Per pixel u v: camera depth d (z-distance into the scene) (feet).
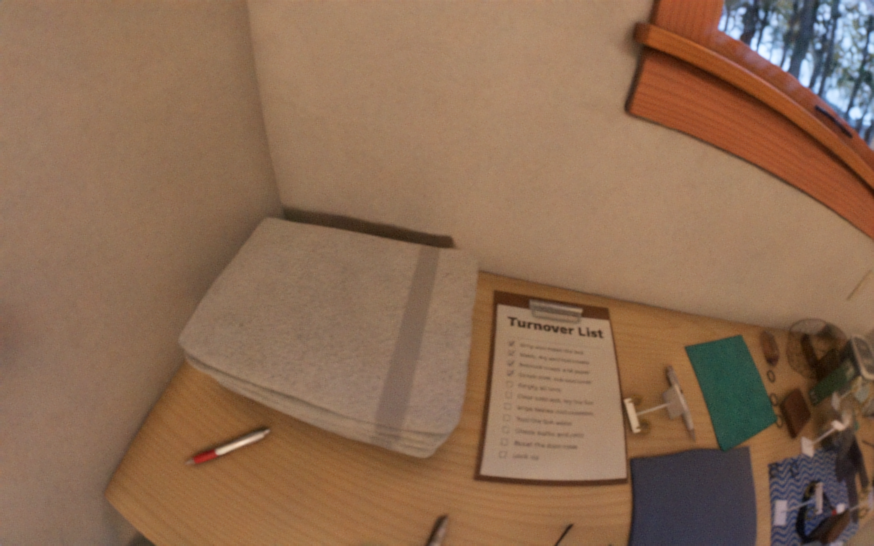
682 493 0.764
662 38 0.755
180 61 1.014
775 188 0.917
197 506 0.817
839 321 0.965
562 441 1.103
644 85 0.955
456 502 0.949
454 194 1.645
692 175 1.122
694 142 1.031
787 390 0.940
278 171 1.907
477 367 1.428
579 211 1.471
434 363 0.982
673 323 1.544
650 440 1.031
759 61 0.778
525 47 1.089
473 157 1.480
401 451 1.019
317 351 0.994
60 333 0.677
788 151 0.750
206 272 1.483
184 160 1.202
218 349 0.957
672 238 1.357
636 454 0.995
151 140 1.001
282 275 1.240
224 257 1.611
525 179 1.465
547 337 1.530
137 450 0.927
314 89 1.481
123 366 0.972
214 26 1.112
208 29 1.087
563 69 1.091
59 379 0.647
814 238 0.884
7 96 0.386
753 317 1.409
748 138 0.845
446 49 1.194
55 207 0.645
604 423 1.136
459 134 1.427
